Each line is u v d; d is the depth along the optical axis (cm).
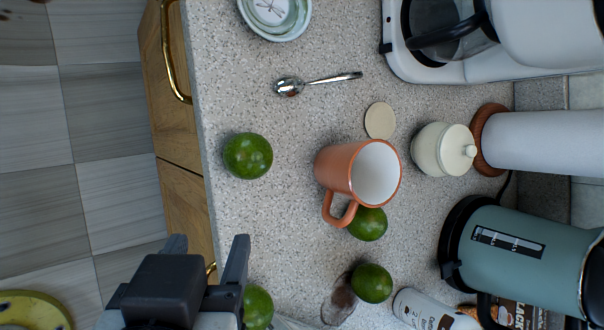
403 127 56.6
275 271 46.3
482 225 58.6
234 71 42.2
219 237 42.4
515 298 54.6
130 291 16.3
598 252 46.5
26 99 102.5
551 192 68.1
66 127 107.9
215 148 41.5
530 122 57.4
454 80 57.7
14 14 100.8
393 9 50.4
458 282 63.6
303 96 47.1
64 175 108.3
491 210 60.6
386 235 56.0
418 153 54.0
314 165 47.7
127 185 117.9
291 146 46.5
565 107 63.8
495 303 72.7
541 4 33.5
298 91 45.3
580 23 31.8
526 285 51.3
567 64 39.3
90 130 111.4
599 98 60.0
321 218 49.5
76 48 108.1
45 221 106.3
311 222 48.7
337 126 50.1
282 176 46.1
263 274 45.5
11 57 100.6
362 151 47.5
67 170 108.6
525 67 49.7
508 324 70.3
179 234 25.8
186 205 80.6
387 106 53.9
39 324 103.4
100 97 112.4
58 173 107.4
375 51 52.9
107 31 112.2
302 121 47.2
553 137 53.4
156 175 122.4
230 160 37.7
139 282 16.9
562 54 35.7
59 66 106.1
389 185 44.5
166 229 124.9
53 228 107.4
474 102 65.4
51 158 106.3
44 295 105.8
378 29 53.0
